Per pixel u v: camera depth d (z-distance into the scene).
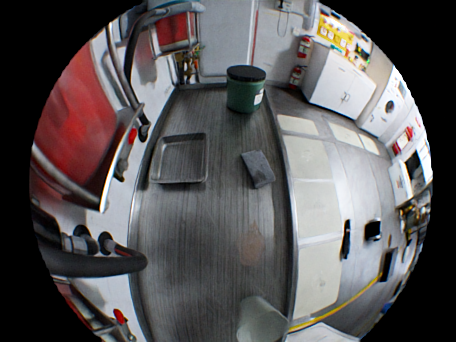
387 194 0.949
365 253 0.720
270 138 0.428
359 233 0.805
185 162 0.384
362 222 0.842
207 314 0.234
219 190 0.359
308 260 0.760
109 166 0.078
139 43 0.149
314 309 0.585
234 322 0.225
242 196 0.354
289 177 0.346
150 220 0.323
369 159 1.128
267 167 0.361
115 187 0.235
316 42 0.657
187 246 0.304
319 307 0.585
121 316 0.051
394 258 0.458
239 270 0.286
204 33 0.458
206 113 0.468
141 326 0.157
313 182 0.977
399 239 0.652
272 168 0.386
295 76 1.211
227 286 0.270
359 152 1.152
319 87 1.074
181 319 0.220
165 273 0.274
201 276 0.278
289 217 0.320
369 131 1.266
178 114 0.469
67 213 0.089
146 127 0.298
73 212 0.105
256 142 0.419
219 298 0.256
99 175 0.075
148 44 0.188
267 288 0.266
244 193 0.357
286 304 0.238
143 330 0.151
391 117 0.728
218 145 0.412
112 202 0.222
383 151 1.258
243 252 0.302
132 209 0.295
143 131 0.310
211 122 0.449
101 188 0.071
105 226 0.190
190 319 0.223
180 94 0.527
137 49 0.160
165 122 0.453
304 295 0.654
